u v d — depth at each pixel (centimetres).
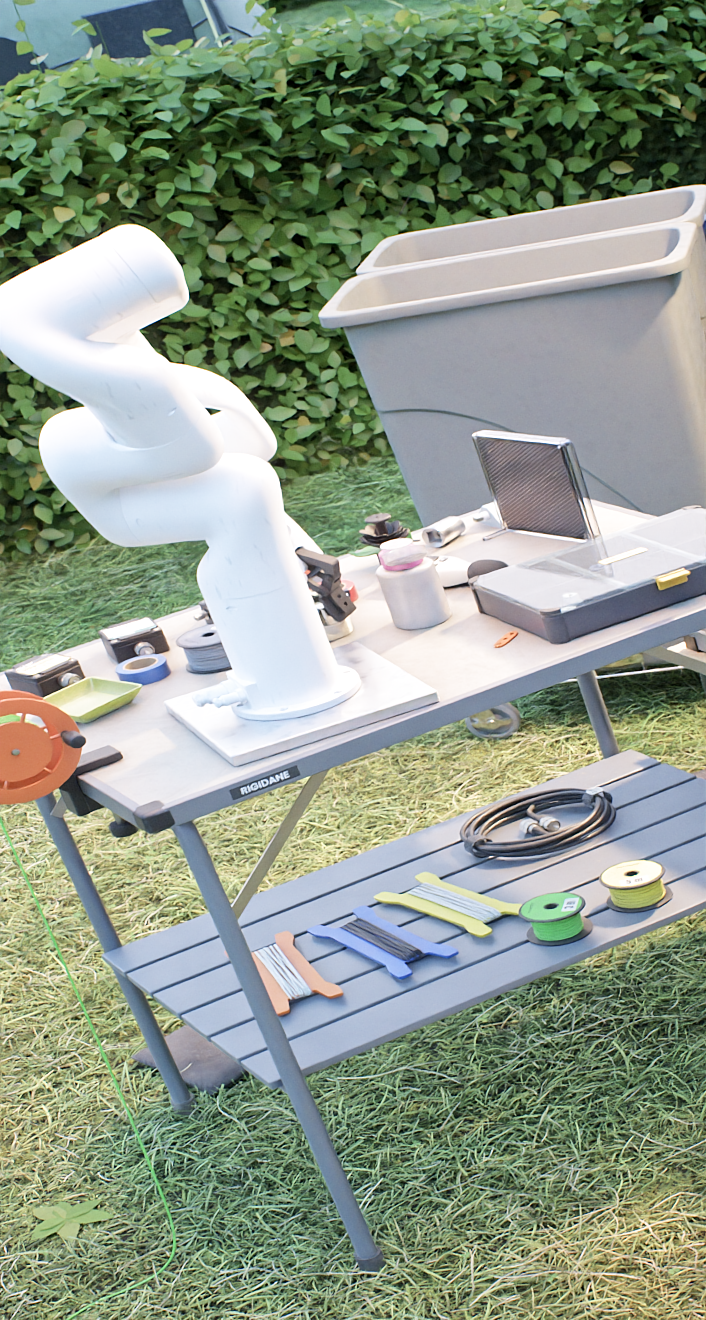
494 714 392.7
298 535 260.7
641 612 254.2
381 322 359.5
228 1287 266.8
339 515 524.7
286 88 515.9
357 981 270.7
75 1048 324.5
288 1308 259.1
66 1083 317.2
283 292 529.0
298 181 528.0
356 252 532.6
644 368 357.0
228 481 234.1
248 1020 267.9
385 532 284.0
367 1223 272.9
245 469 234.8
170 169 503.1
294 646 242.3
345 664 255.2
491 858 293.7
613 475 366.5
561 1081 292.7
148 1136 298.4
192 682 263.8
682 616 252.1
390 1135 289.2
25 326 215.1
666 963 311.5
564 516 280.8
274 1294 263.6
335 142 513.7
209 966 281.6
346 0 1635.6
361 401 544.7
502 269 377.2
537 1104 288.9
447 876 291.7
